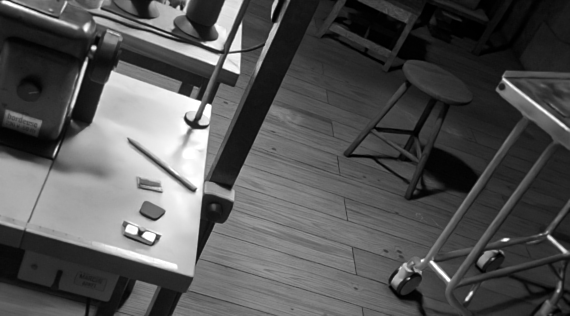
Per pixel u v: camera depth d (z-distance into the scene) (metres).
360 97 4.031
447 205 3.443
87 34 1.279
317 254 2.753
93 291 1.268
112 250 1.216
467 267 2.385
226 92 3.481
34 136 1.350
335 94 3.937
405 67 3.194
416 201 3.360
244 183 2.937
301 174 3.159
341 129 3.639
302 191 3.055
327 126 3.607
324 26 4.439
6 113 1.321
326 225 2.927
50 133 1.347
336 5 4.367
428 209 3.344
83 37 1.270
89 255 1.210
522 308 3.003
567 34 5.241
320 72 4.089
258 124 1.789
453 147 3.981
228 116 3.309
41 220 1.209
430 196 3.448
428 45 5.170
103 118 1.508
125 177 1.383
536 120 2.113
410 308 2.714
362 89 4.127
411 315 2.684
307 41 4.372
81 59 1.295
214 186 1.864
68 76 1.287
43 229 1.195
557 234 3.584
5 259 1.674
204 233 1.872
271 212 2.851
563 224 3.752
